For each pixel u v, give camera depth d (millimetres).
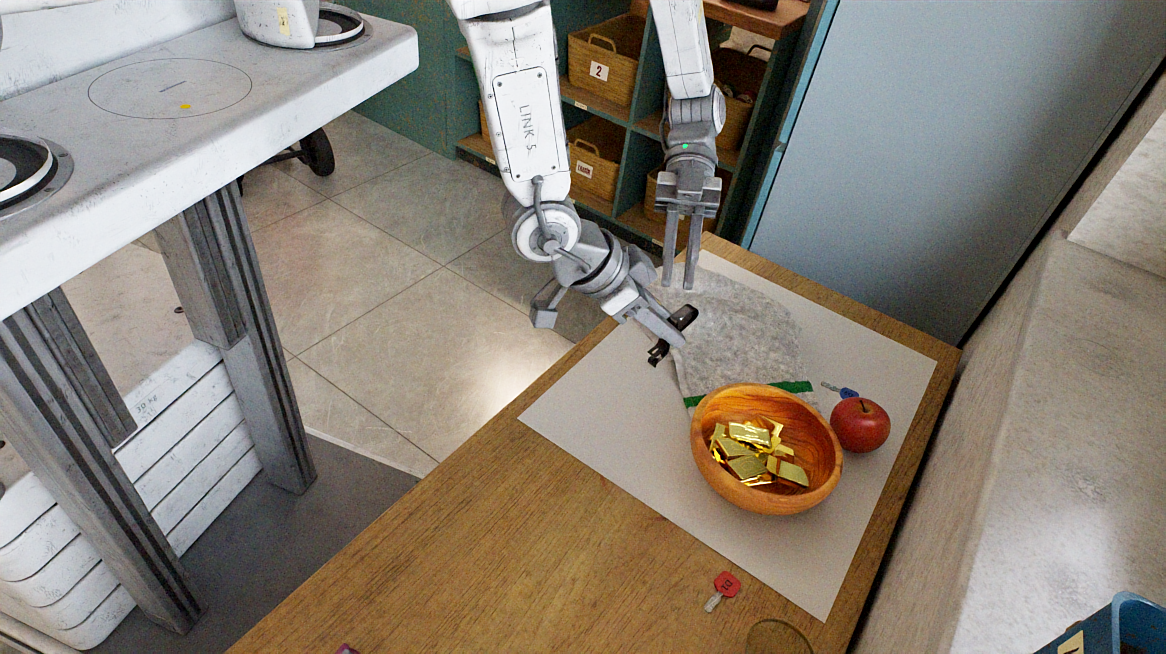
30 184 426
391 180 2608
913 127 940
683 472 740
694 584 644
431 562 629
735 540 684
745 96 2180
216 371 1111
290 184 2502
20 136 469
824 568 672
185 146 499
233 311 943
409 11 2481
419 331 2000
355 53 662
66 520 920
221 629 1103
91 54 582
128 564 924
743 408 784
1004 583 423
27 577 900
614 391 819
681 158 823
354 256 2229
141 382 969
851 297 1134
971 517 471
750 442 729
